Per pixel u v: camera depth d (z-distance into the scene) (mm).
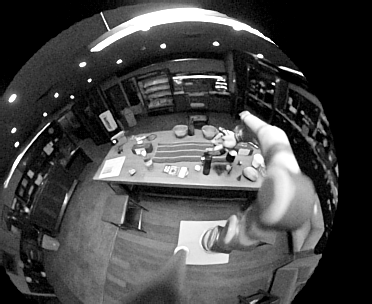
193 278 924
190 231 569
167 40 772
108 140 3509
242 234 167
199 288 802
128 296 861
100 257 1330
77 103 2066
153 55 1834
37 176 2145
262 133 139
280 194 68
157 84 2860
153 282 69
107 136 3336
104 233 1599
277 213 67
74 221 1906
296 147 986
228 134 413
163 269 122
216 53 1262
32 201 1227
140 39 601
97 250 1417
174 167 862
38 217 1234
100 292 885
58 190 1952
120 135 1296
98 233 1619
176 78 2763
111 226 1656
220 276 824
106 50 645
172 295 53
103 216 1057
